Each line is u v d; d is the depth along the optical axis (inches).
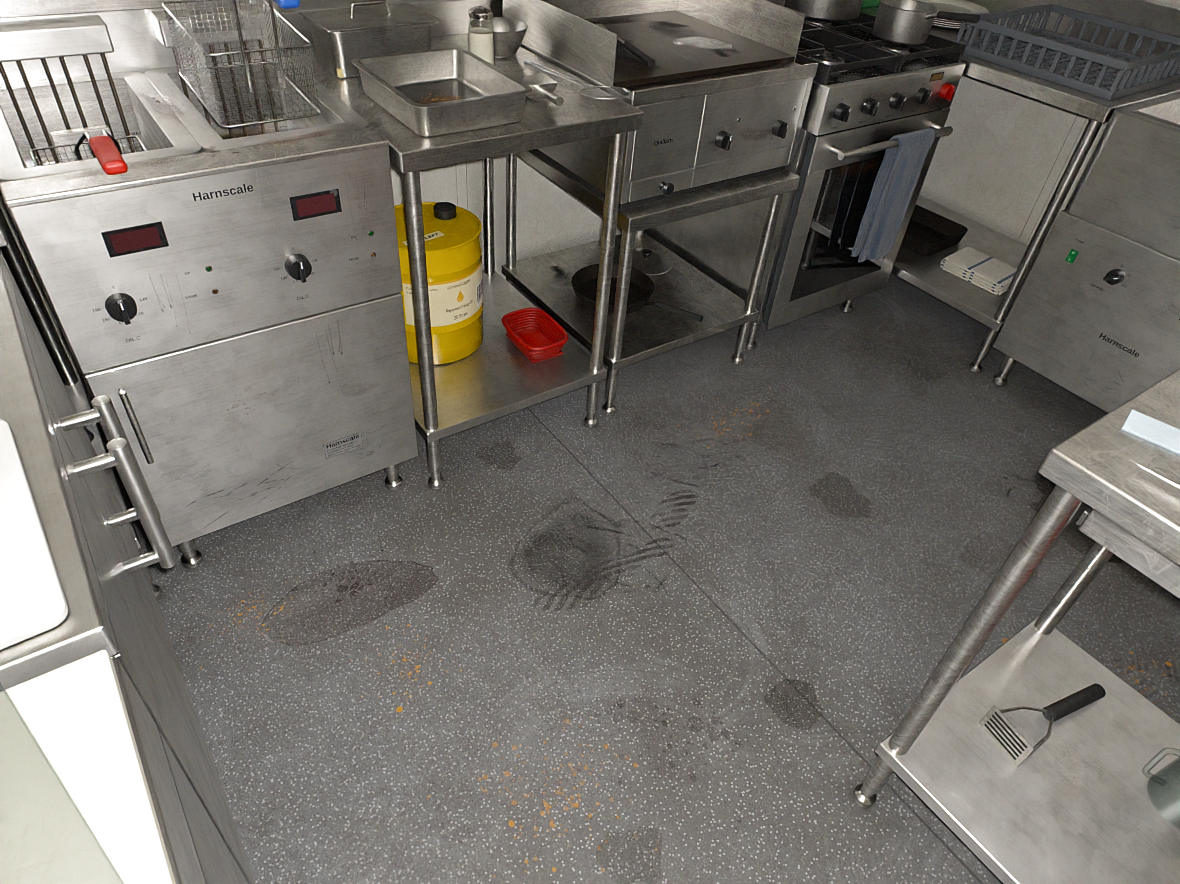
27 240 46.66
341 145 54.30
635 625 69.52
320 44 66.97
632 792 58.23
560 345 84.51
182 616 66.76
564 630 68.57
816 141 82.78
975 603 74.29
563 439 87.71
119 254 50.00
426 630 67.52
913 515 82.68
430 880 52.70
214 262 53.84
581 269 97.59
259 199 53.13
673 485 83.42
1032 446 93.04
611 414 91.59
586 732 61.54
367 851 53.78
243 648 64.89
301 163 53.36
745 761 60.71
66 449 36.02
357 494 79.01
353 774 57.70
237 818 54.77
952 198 124.58
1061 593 59.75
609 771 59.30
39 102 59.04
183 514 64.37
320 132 55.78
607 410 91.24
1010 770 53.35
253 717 60.44
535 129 61.56
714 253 101.52
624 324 84.06
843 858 55.78
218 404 60.36
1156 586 77.64
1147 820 51.42
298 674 63.47
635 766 59.72
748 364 101.56
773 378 99.61
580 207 103.59
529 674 65.04
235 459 64.19
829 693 65.79
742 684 65.82
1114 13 98.17
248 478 66.05
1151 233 80.77
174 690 40.84
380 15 68.10
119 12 59.94
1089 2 99.96
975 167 119.86
